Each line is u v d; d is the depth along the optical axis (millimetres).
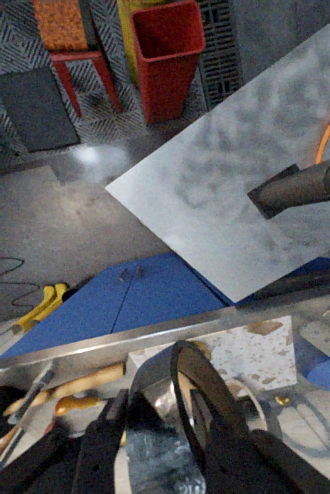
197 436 73
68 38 542
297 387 323
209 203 208
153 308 345
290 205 179
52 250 1045
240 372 289
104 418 64
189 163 191
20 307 1166
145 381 97
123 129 857
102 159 895
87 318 368
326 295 247
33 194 926
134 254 1100
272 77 169
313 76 172
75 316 393
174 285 449
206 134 182
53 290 1102
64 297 898
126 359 258
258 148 191
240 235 227
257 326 254
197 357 132
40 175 897
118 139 894
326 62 169
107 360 255
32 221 975
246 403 309
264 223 224
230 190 205
